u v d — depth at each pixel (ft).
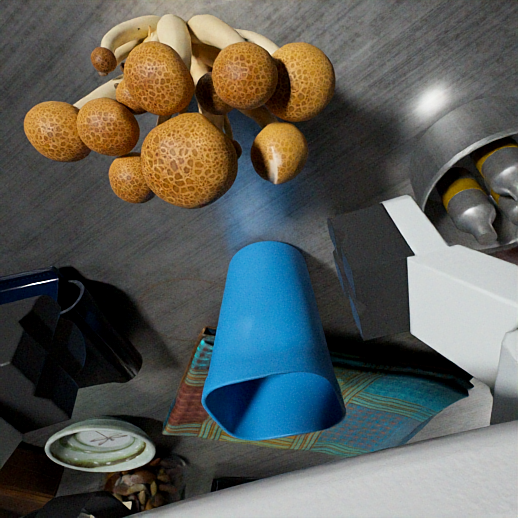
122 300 1.016
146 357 1.183
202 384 1.194
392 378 1.214
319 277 0.987
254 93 0.434
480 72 0.680
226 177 0.452
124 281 0.972
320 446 1.503
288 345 0.676
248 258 0.856
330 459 1.711
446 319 0.219
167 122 0.440
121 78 0.579
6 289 0.913
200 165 0.434
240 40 0.475
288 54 0.464
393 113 0.718
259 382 0.858
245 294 0.784
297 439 1.460
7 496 1.397
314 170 0.787
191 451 1.612
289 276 0.805
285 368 0.642
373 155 0.771
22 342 0.239
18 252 0.901
